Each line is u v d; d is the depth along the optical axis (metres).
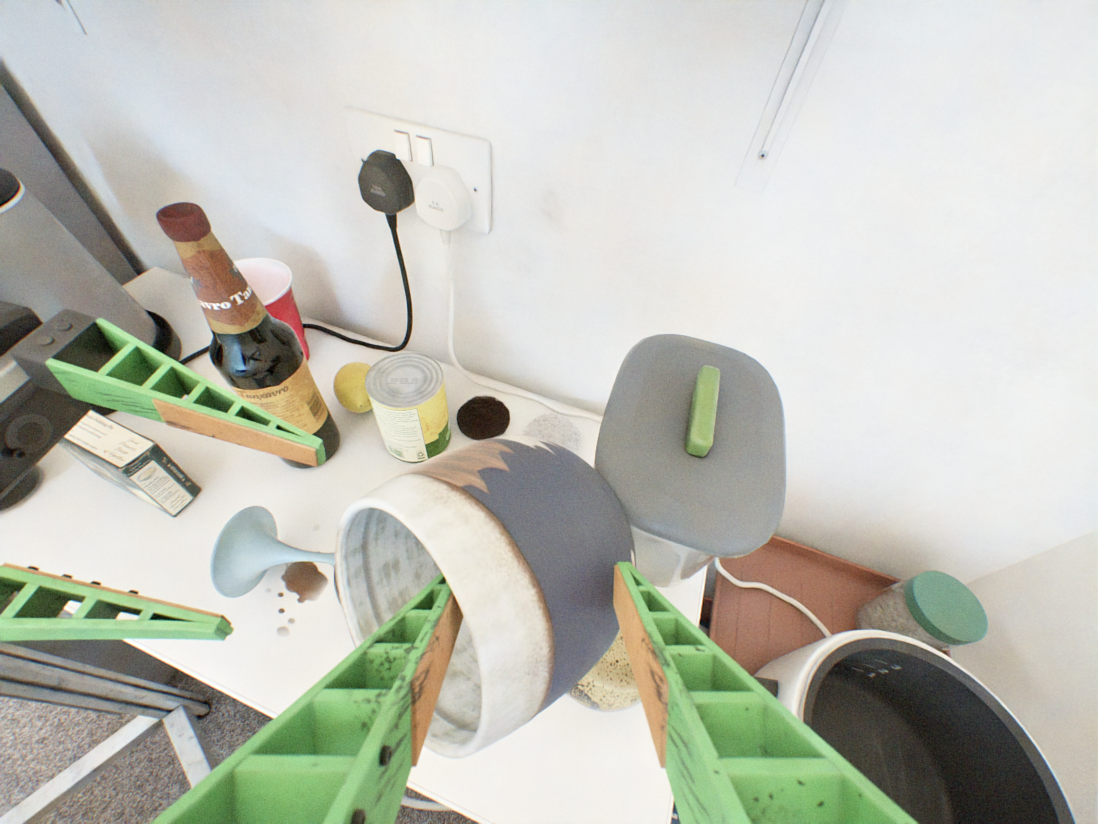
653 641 0.097
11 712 1.001
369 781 0.064
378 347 0.606
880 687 0.454
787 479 0.566
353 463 0.500
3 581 0.128
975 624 0.462
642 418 0.251
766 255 0.379
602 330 0.499
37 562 0.409
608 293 0.461
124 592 0.130
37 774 0.941
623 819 0.332
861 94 0.287
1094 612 0.436
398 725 0.077
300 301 0.655
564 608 0.129
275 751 0.070
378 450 0.513
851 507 0.562
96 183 0.623
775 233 0.364
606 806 0.335
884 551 0.601
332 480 0.485
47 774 0.943
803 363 0.441
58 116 0.554
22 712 1.003
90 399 0.171
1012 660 0.498
